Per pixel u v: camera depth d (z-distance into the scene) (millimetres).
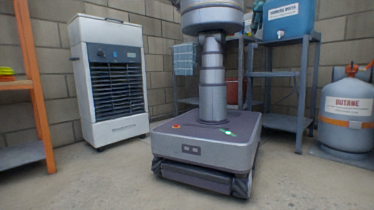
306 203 758
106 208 765
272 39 1334
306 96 1699
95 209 761
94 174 1032
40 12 1294
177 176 878
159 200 803
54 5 1348
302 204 753
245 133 833
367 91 994
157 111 2132
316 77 1410
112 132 1351
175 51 1766
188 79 2465
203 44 1004
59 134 1441
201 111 1034
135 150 1340
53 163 1052
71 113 1491
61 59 1409
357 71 1086
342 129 1068
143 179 968
